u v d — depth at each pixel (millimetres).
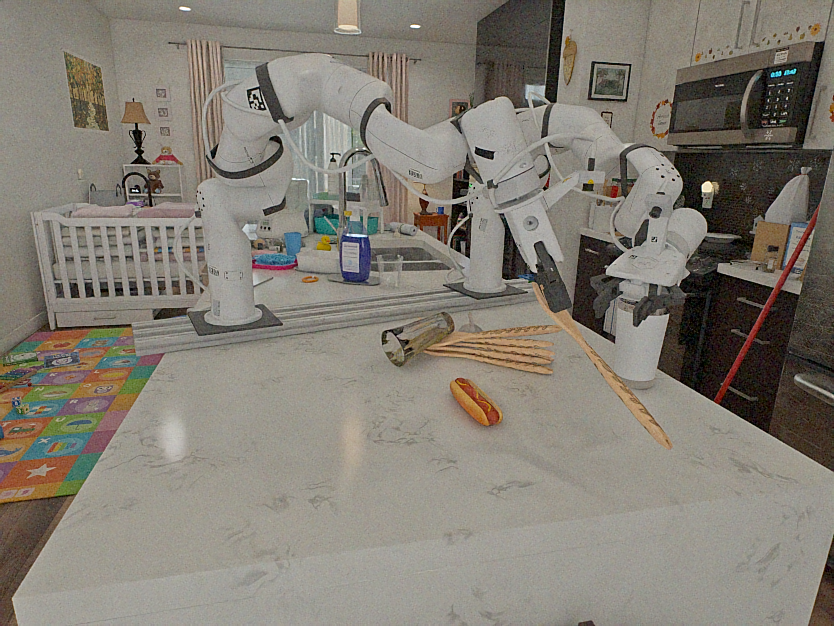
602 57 3137
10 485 2154
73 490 2133
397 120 737
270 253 2122
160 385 952
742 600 731
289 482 681
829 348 1705
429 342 1068
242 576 544
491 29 5381
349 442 779
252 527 597
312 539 581
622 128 3286
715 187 3100
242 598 551
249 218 1178
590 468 728
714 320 2350
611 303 2907
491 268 1512
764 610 747
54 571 528
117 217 4081
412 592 599
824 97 2121
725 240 2829
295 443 773
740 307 2210
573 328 772
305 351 1134
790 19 2251
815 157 2503
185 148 6504
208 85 6211
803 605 764
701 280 2299
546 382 1006
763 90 2307
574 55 3189
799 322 1807
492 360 1082
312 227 2826
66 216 4355
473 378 1016
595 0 3039
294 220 2610
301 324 1238
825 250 1708
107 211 4040
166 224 4023
